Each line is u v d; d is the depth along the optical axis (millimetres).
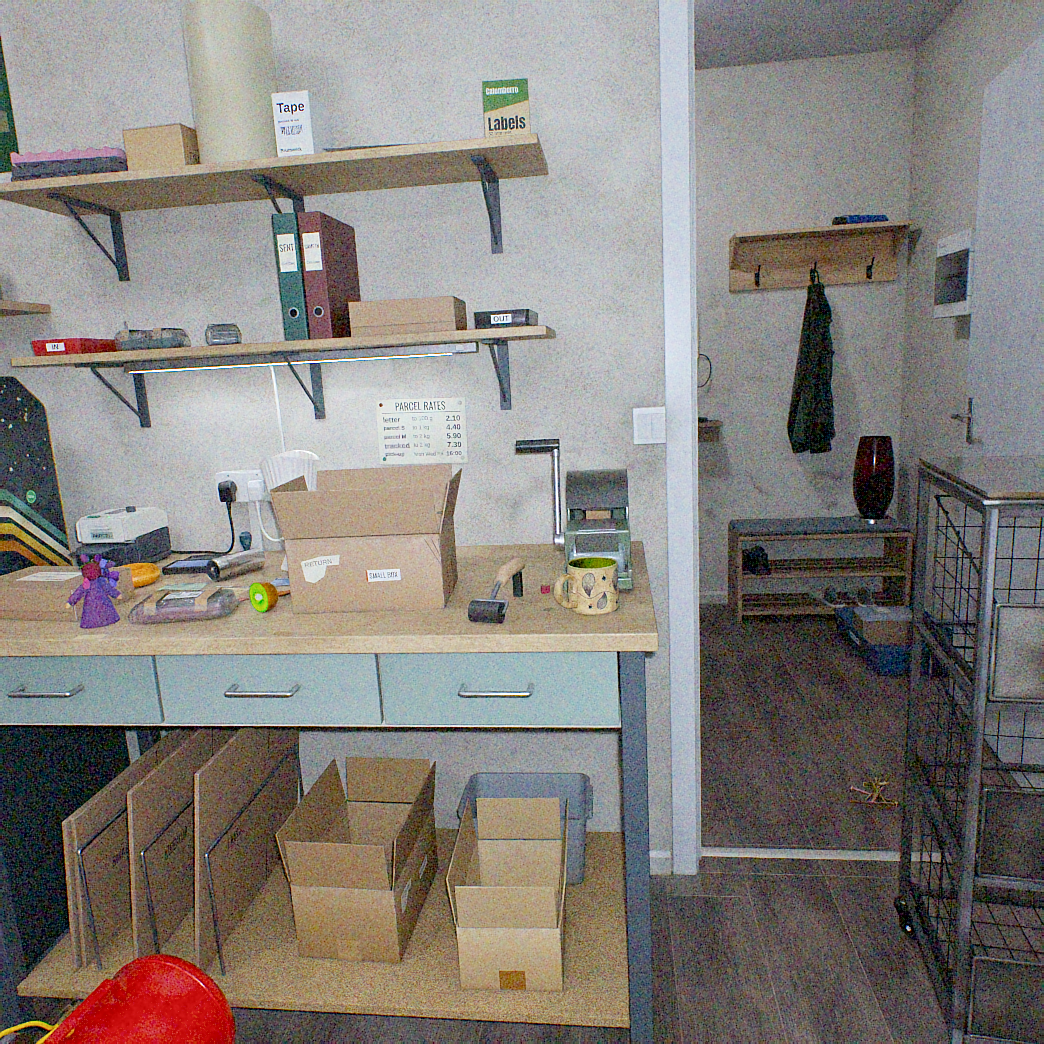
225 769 1517
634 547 1724
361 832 1817
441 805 2005
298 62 1683
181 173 1508
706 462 3934
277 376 1828
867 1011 1519
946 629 3229
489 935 1420
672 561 1791
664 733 1892
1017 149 2218
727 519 3979
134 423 1895
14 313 1822
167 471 1909
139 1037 1234
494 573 1572
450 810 2005
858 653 3267
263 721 1327
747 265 3708
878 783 2213
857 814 2160
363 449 1839
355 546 1343
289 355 1639
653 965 1664
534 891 1381
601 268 1694
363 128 1694
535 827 1669
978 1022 1312
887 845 2020
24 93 1766
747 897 1855
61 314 1861
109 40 1721
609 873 1752
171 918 1625
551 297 1718
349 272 1680
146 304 1831
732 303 3767
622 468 1775
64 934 1682
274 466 1621
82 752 1881
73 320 1860
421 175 1610
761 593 4021
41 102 1766
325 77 1682
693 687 1846
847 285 3690
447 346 1648
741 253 3700
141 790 1468
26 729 1706
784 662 3241
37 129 1779
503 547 1793
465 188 1694
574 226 1683
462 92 1656
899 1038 1456
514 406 1776
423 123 1677
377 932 1511
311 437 1848
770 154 3617
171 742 1814
